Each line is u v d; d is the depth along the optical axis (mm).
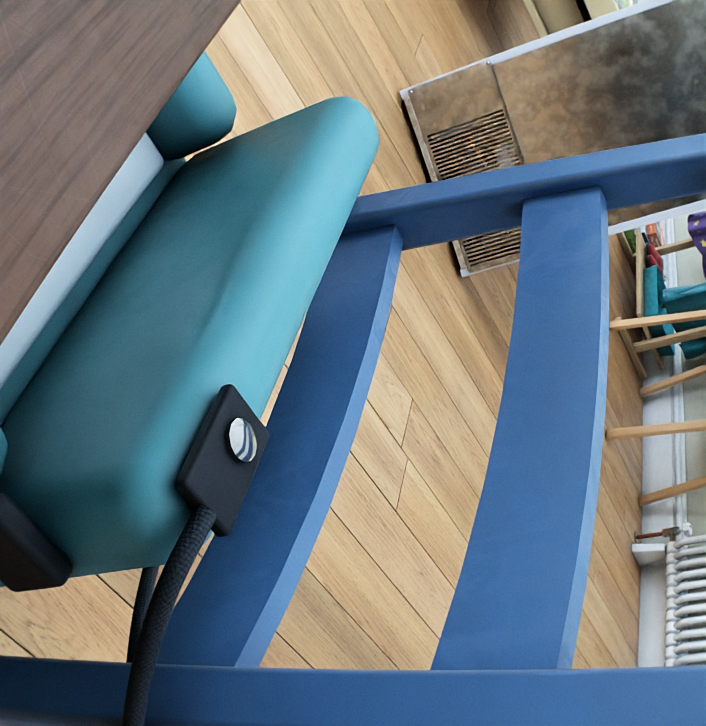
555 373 449
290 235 423
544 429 422
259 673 345
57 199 163
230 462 334
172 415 337
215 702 341
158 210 512
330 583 1595
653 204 2140
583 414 421
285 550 418
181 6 210
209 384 351
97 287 472
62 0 175
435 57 2641
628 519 3322
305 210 438
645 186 530
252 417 351
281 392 518
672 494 3405
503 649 329
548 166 556
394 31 2413
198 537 310
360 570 1687
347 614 1617
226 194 476
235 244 419
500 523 386
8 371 402
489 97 2217
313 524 436
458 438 2182
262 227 424
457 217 573
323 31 2045
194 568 1308
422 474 1982
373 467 1809
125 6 192
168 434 331
